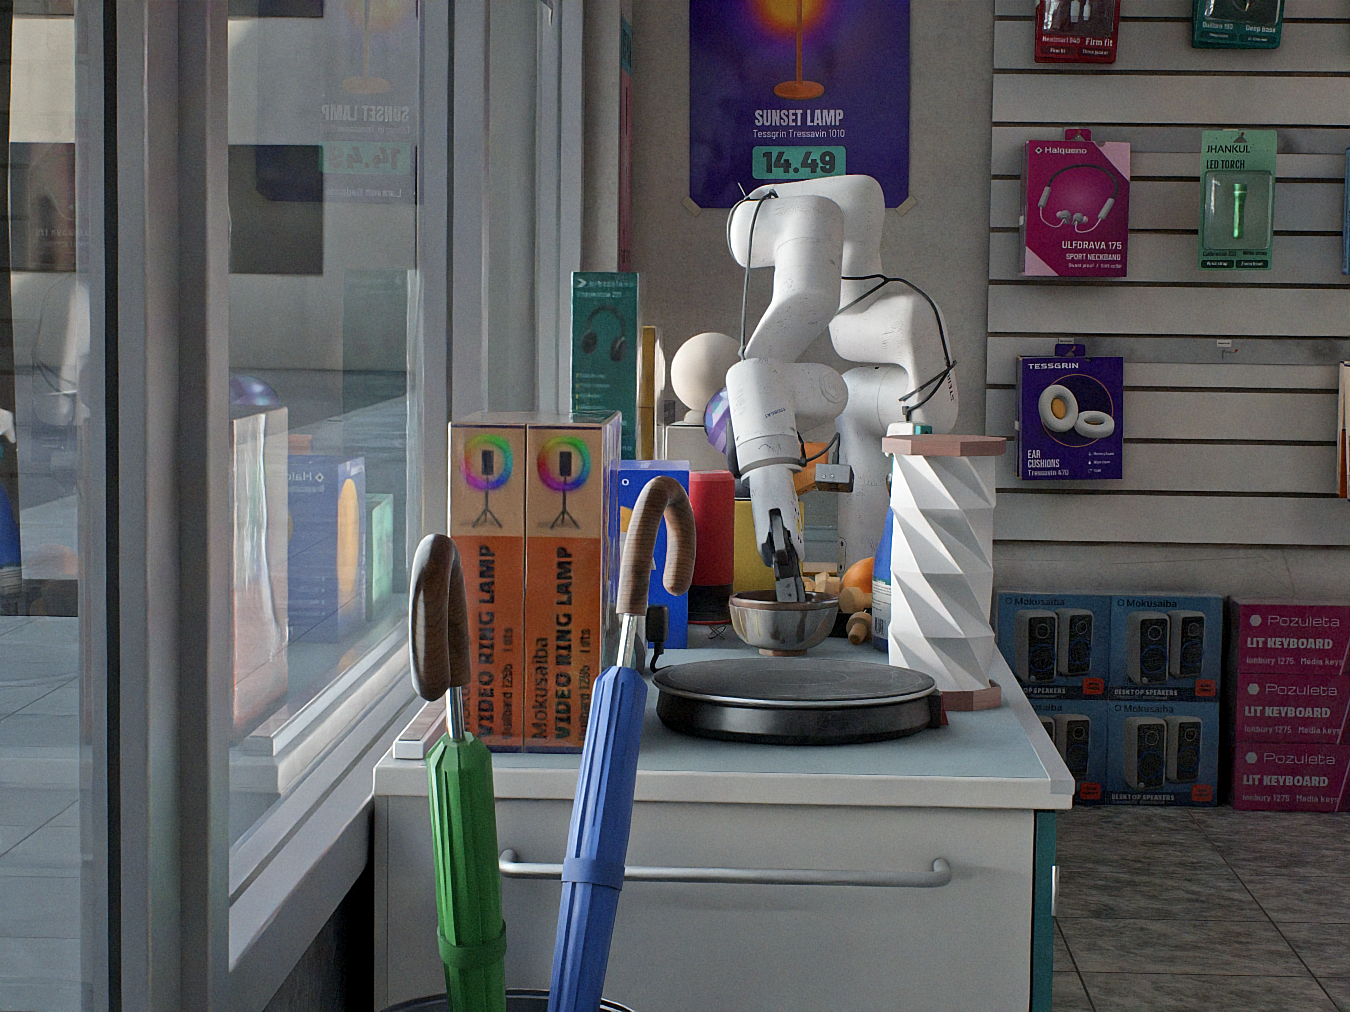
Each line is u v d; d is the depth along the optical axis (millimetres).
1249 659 5075
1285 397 5188
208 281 1699
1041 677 5109
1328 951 4019
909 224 5208
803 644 3095
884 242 5213
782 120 5197
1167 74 5158
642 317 3833
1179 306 5182
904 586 2752
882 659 3098
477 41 3212
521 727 2454
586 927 2089
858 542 3682
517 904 2396
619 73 4820
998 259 5188
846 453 3686
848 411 3677
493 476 2436
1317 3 5123
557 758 2432
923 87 5184
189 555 1713
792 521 3165
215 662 1734
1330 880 4501
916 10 5173
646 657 3090
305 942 2083
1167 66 5144
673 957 2395
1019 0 5145
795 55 5186
